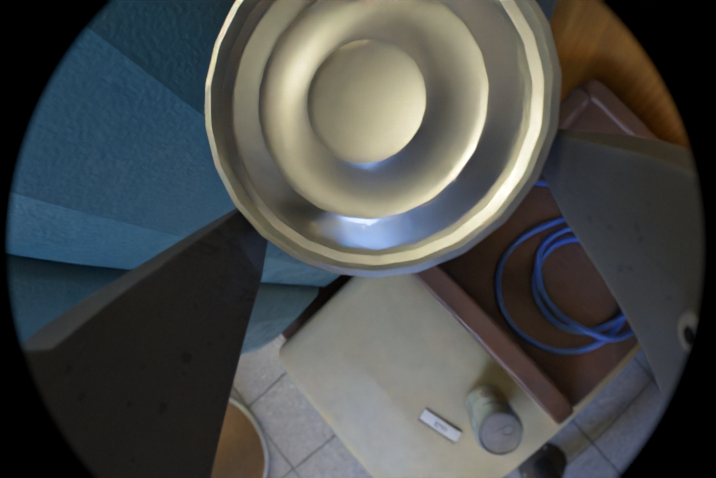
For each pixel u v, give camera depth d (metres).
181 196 0.156
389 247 0.071
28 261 0.131
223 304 0.066
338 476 0.943
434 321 0.510
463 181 0.064
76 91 0.086
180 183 0.149
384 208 0.069
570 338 0.368
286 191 0.074
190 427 0.054
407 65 0.061
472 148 0.061
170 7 0.094
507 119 0.059
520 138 0.059
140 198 0.138
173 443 0.050
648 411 0.745
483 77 0.058
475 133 0.061
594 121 0.343
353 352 0.537
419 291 0.525
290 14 0.065
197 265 0.061
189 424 0.054
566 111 0.321
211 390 0.060
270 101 0.070
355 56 0.063
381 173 0.067
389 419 0.504
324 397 0.541
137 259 0.177
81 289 0.163
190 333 0.057
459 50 0.058
